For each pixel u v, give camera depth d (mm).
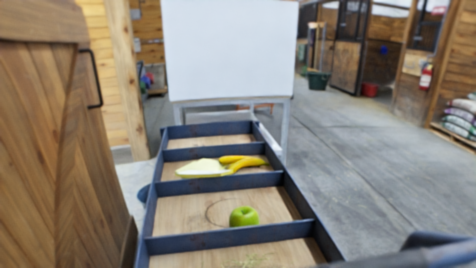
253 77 1853
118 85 2089
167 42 1560
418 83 3787
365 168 2595
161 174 987
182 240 644
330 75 6276
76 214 869
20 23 560
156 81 4940
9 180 524
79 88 879
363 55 4975
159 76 4891
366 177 2441
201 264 639
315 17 6357
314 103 4785
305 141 3115
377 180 2404
